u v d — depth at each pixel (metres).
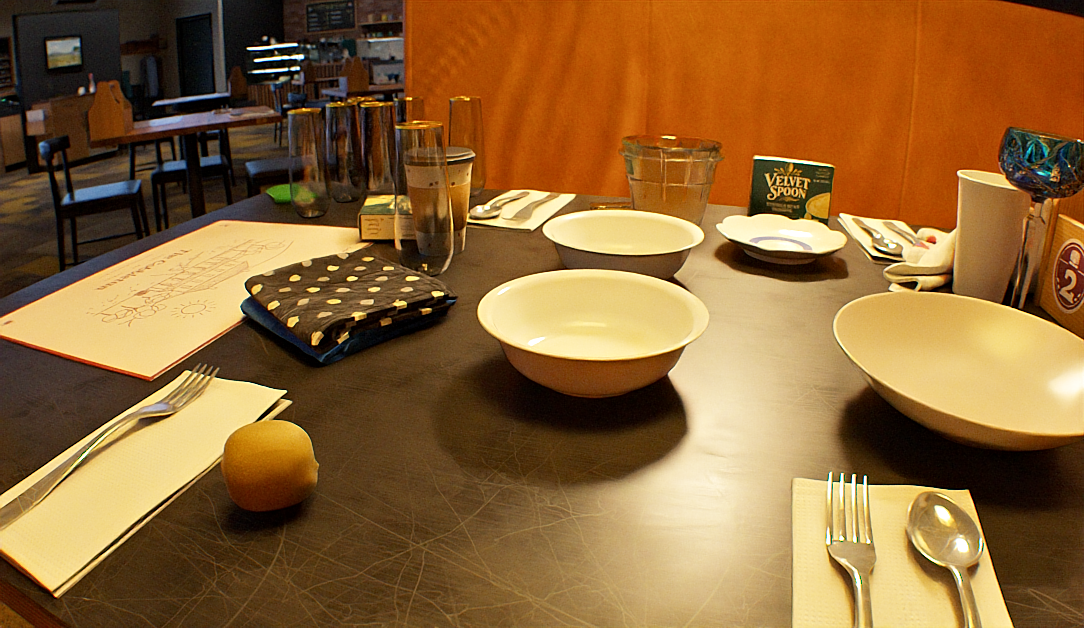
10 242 3.594
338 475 0.341
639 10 1.362
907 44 1.219
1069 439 0.278
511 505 0.322
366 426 0.389
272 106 10.656
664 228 0.684
